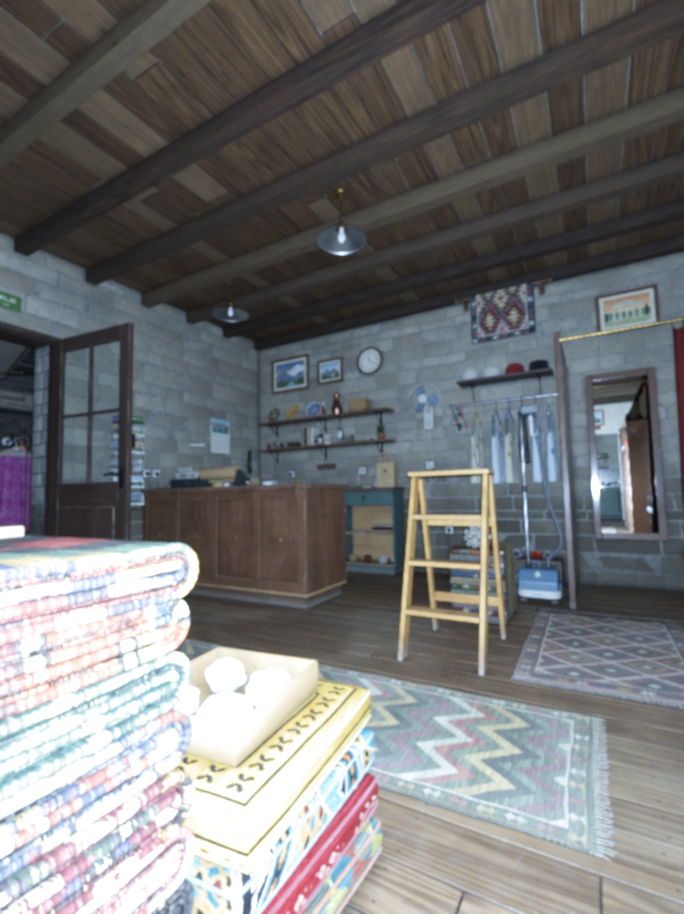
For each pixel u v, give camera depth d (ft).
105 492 10.849
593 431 12.813
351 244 10.139
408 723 5.221
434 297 15.230
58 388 11.812
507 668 6.810
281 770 2.517
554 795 3.937
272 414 18.513
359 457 16.691
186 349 16.001
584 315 13.170
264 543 11.252
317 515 11.119
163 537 13.126
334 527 11.803
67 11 6.096
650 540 12.068
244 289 14.388
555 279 13.483
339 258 12.625
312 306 15.530
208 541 12.238
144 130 8.091
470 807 3.811
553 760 4.446
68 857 1.556
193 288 13.430
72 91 6.918
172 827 1.928
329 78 6.799
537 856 3.306
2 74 6.972
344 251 10.307
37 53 6.657
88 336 11.450
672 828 3.545
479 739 4.852
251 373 19.005
